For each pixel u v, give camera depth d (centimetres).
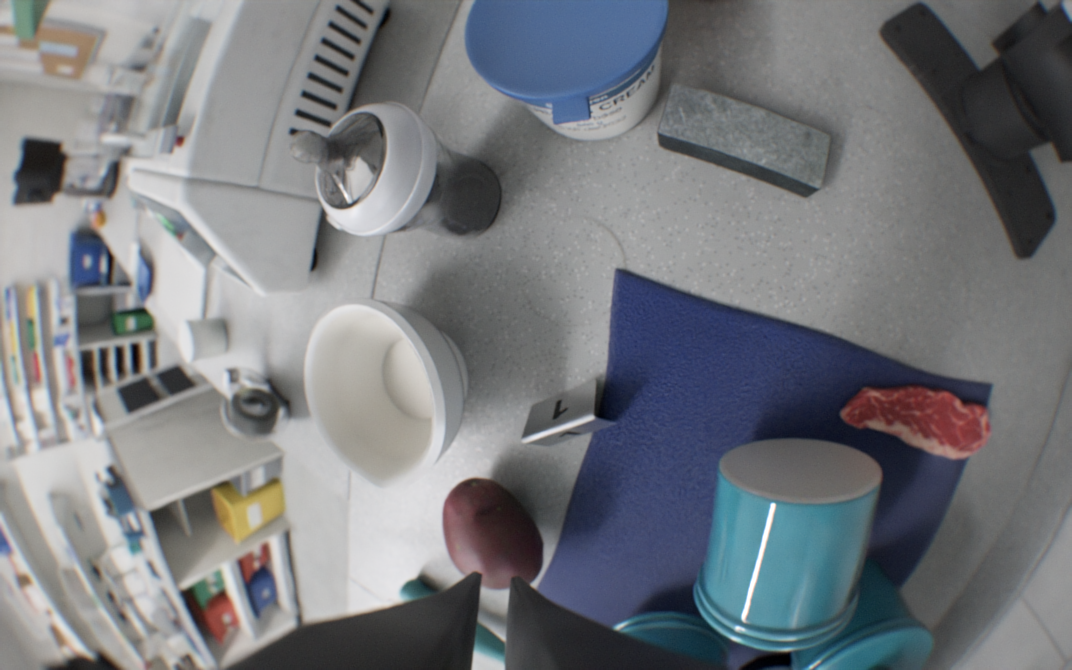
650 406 24.1
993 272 14.7
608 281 24.4
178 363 186.7
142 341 238.5
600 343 25.0
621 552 25.7
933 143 15.6
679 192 22.3
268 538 172.9
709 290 22.4
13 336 118.4
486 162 26.3
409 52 27.8
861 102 17.3
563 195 24.8
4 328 107.3
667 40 21.2
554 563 27.6
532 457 27.4
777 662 20.8
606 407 25.1
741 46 19.6
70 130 72.9
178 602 106.6
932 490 17.3
